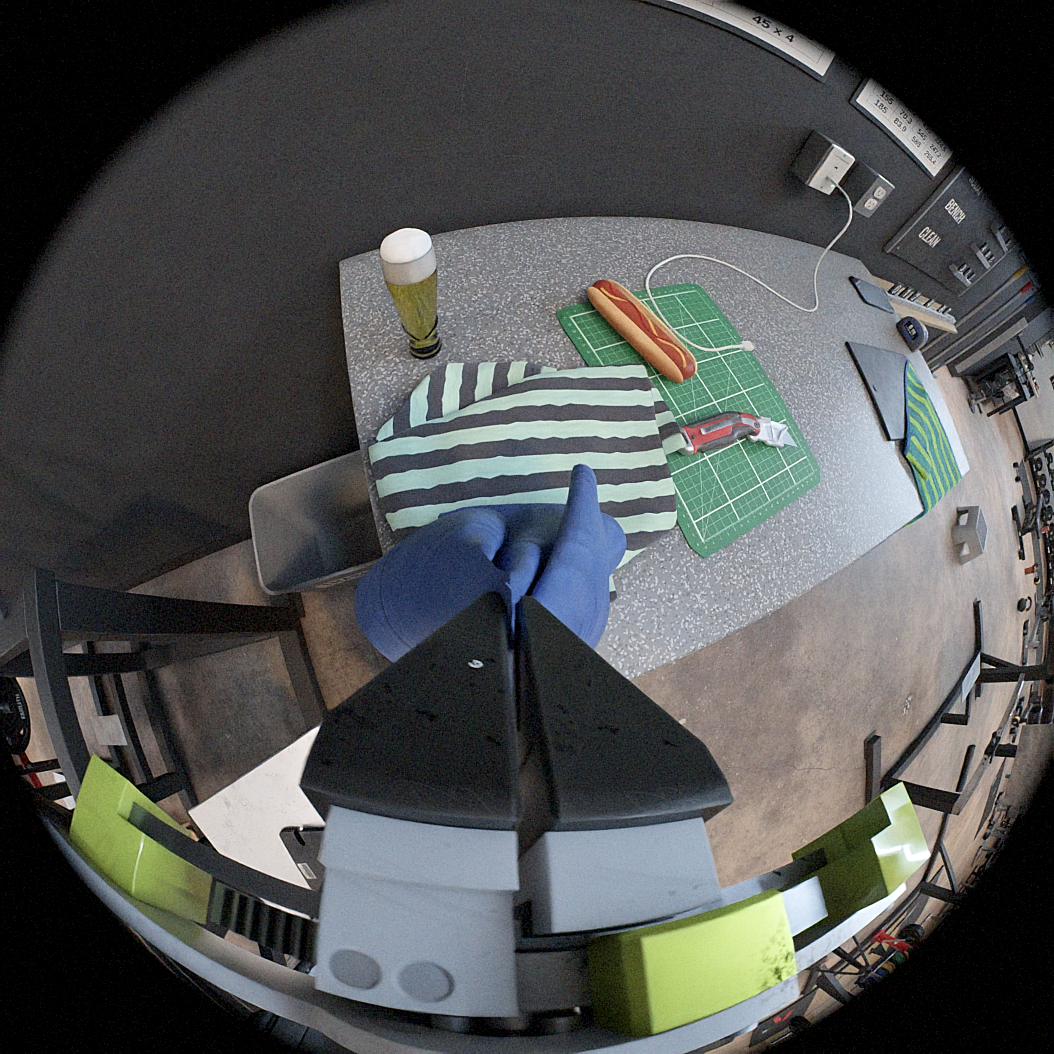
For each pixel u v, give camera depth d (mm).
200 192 179
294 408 657
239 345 440
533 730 55
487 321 384
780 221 461
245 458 731
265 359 498
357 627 1158
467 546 122
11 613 159
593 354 385
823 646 1292
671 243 445
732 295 435
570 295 402
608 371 361
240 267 316
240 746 1019
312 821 254
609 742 51
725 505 367
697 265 440
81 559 649
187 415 506
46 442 270
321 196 282
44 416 230
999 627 1505
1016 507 1732
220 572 1132
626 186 390
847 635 1313
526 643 76
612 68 187
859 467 405
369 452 314
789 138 258
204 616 643
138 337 295
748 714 1216
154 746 937
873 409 433
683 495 364
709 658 1243
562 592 120
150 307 270
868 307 500
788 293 457
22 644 168
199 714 1015
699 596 349
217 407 536
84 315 184
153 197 136
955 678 1352
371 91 170
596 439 349
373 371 362
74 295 143
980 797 1182
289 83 112
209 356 422
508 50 156
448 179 327
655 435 361
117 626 368
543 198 394
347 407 733
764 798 1152
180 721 992
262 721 1053
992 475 1808
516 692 76
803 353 431
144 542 814
